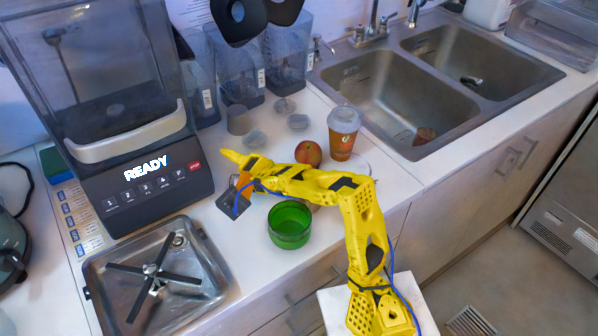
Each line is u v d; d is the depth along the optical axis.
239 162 0.690
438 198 1.016
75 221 0.763
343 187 0.497
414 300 0.640
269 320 0.849
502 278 1.701
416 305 0.634
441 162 0.899
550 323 1.564
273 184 0.618
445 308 1.602
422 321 0.616
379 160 0.900
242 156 0.695
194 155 0.730
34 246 0.724
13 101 0.833
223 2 0.891
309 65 0.958
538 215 1.720
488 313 1.590
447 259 1.588
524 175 1.464
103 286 0.664
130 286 0.667
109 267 0.651
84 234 0.743
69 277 0.682
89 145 0.572
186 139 0.718
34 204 0.793
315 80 1.118
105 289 0.661
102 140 0.580
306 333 1.072
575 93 1.104
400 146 0.931
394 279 0.665
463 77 1.378
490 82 1.366
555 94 1.098
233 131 0.942
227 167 0.875
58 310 0.641
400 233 1.013
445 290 1.658
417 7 1.307
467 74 1.431
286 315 0.892
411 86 1.243
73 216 0.771
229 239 0.744
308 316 0.990
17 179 0.839
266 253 0.724
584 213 1.529
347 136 0.823
